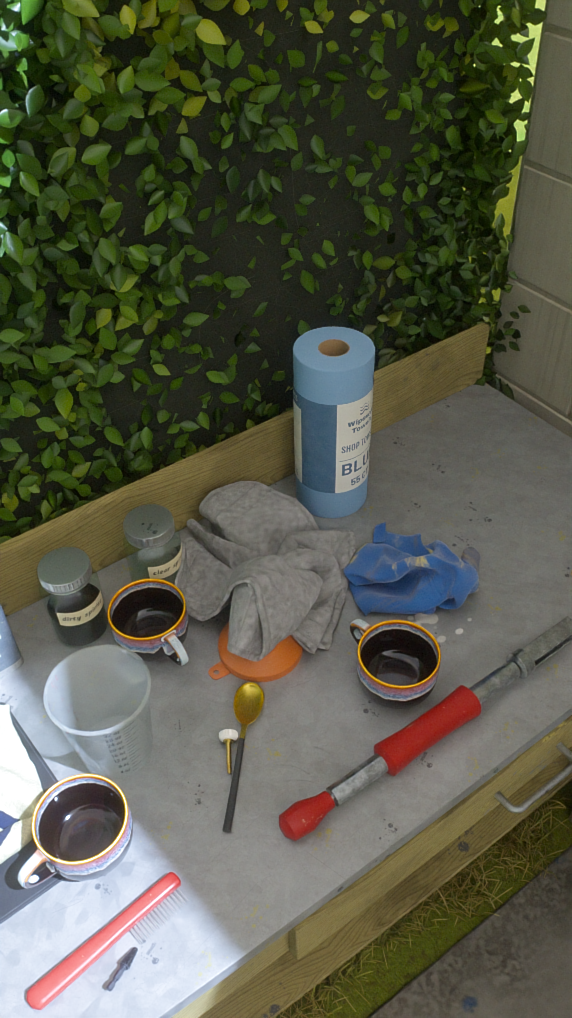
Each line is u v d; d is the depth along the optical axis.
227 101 1.032
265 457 1.337
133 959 0.855
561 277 1.380
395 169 1.276
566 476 1.382
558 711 1.061
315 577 1.153
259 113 1.045
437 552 1.184
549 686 1.089
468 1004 1.531
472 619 1.173
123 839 0.889
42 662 1.139
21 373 1.092
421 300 1.437
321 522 1.320
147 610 1.175
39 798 0.962
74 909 0.898
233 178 1.082
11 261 0.951
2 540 1.159
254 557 1.213
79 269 1.014
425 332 1.497
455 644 1.143
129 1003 0.828
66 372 1.133
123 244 1.074
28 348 1.064
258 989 1.330
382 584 1.220
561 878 1.697
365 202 1.251
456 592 1.138
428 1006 1.532
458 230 1.427
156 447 1.310
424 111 1.212
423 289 1.428
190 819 0.971
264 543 1.225
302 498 1.328
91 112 0.941
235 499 1.264
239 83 1.014
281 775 1.009
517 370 1.560
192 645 1.154
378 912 1.414
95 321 1.115
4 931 0.882
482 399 1.540
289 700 1.086
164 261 1.115
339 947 1.374
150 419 1.247
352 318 1.385
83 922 0.888
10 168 0.892
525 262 1.431
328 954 1.367
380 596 1.176
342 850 0.939
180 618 1.095
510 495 1.353
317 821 0.939
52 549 1.176
